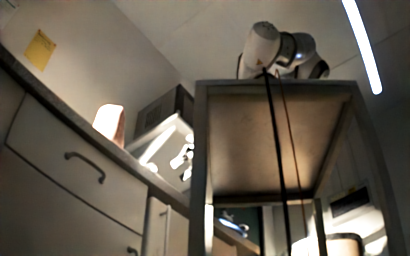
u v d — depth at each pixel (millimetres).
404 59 2286
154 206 1000
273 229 3051
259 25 916
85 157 786
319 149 769
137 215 931
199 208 467
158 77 2258
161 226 991
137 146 1663
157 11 2155
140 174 982
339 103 653
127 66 1986
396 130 2587
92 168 847
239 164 818
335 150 732
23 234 582
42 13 1459
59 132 786
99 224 794
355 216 2477
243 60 997
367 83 2537
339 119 689
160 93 2207
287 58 1005
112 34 1961
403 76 2427
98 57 1768
